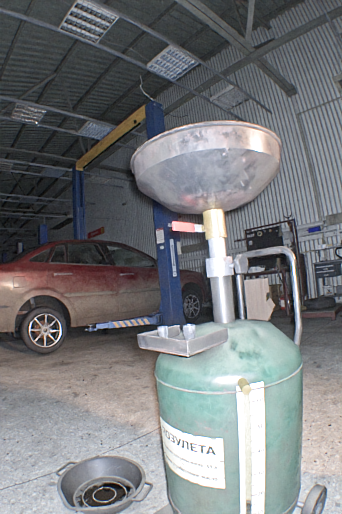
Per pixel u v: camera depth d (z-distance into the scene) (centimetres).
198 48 675.1
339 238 502.0
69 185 999.2
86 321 359.3
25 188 1525.3
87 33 320.9
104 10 281.5
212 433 49.5
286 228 571.2
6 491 77.9
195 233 788.0
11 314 292.2
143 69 738.8
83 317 355.8
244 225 670.4
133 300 411.6
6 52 493.6
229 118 697.0
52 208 1641.4
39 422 142.0
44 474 92.5
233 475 47.3
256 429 48.1
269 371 50.6
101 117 930.9
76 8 276.3
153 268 453.4
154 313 394.5
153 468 99.1
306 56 526.1
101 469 94.7
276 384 50.3
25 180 1403.6
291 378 52.6
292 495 49.9
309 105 534.9
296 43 539.7
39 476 90.7
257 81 628.1
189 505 50.9
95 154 570.6
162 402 59.7
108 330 493.6
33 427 135.2
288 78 565.1
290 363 53.5
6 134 867.6
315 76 518.2
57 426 138.3
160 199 70.5
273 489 47.1
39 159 1181.1
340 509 58.3
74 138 1081.9
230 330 60.6
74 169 625.5
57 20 461.6
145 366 256.6
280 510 47.2
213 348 56.0
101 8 277.5
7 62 508.3
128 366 260.0
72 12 278.9
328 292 480.2
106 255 405.2
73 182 626.5
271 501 46.6
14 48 498.1
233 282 692.6
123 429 135.7
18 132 872.8
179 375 55.0
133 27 541.7
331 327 310.7
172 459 55.9
